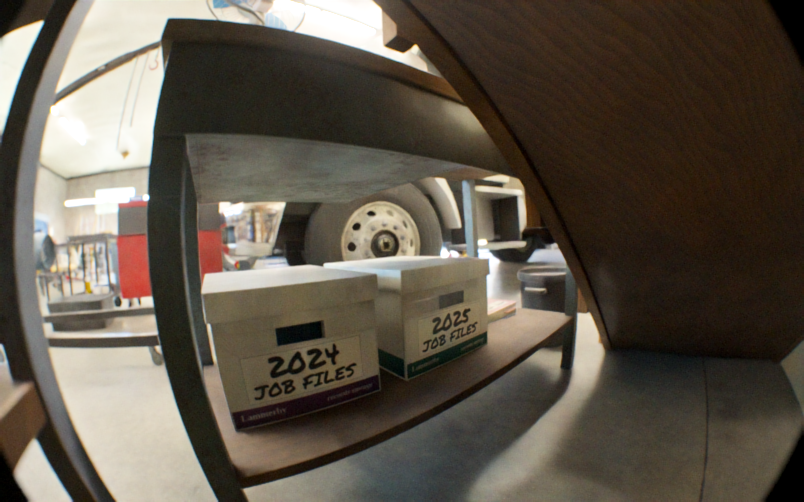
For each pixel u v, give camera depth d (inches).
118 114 219.92
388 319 26.28
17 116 2.01
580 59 10.77
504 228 111.08
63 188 291.98
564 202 20.39
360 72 15.91
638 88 9.93
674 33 6.21
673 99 8.88
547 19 9.91
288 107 13.34
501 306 43.18
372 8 164.07
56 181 260.70
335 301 20.66
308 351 19.51
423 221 85.52
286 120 13.31
